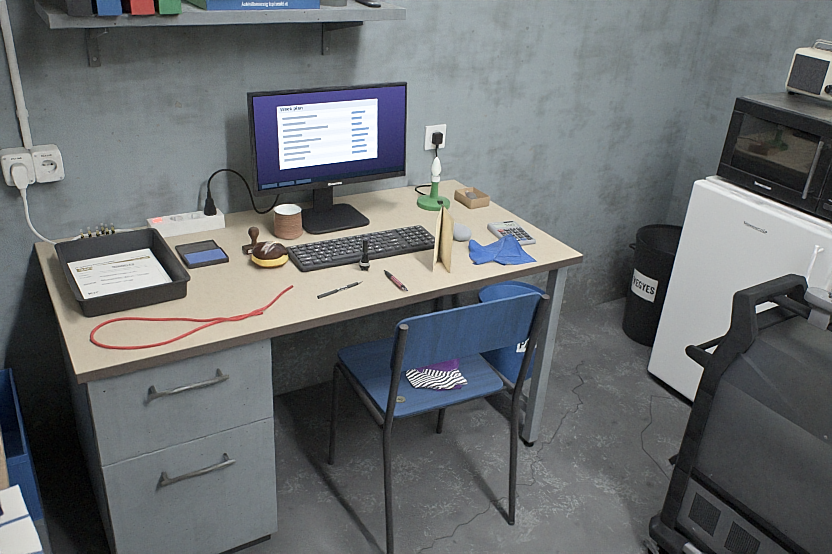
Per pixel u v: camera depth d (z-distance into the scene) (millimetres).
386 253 2072
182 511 1839
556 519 2240
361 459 2425
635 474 2441
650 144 3180
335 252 2045
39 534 1855
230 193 2267
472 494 2313
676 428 2674
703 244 2573
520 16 2543
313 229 2191
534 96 2729
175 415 1706
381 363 2136
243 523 1965
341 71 2284
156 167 2114
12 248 2005
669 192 3392
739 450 1806
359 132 2187
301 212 2301
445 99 2530
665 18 2905
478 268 2053
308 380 2752
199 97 2092
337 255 2029
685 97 3167
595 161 3048
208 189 2139
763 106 2359
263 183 2087
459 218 2368
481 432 2586
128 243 2002
